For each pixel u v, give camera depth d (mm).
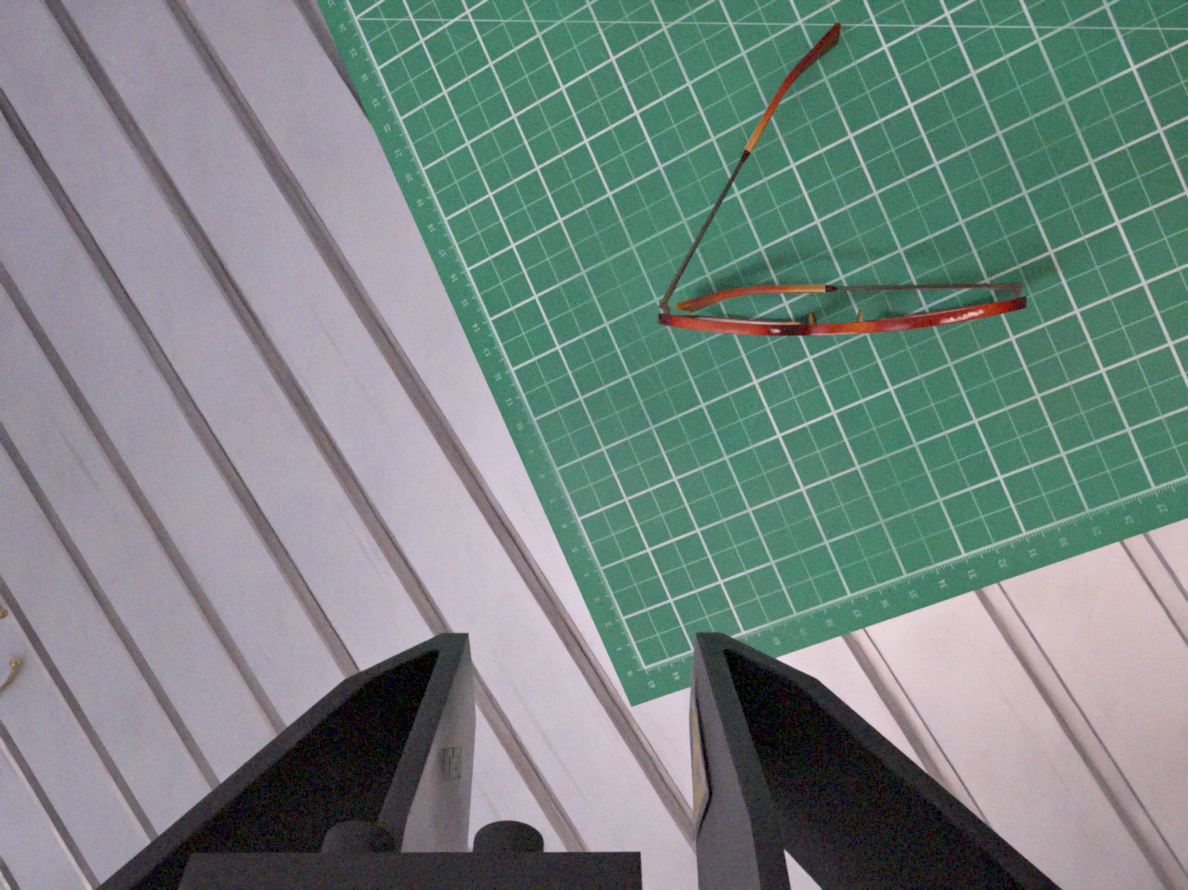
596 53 445
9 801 621
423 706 95
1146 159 389
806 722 102
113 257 539
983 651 437
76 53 529
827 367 436
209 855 52
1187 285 391
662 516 467
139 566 564
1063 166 398
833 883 107
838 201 424
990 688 438
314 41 487
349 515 520
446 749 95
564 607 492
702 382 453
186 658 564
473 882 51
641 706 488
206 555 550
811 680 102
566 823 523
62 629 588
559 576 490
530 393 478
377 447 509
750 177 433
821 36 417
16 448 590
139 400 548
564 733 502
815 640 455
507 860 52
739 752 87
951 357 420
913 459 431
